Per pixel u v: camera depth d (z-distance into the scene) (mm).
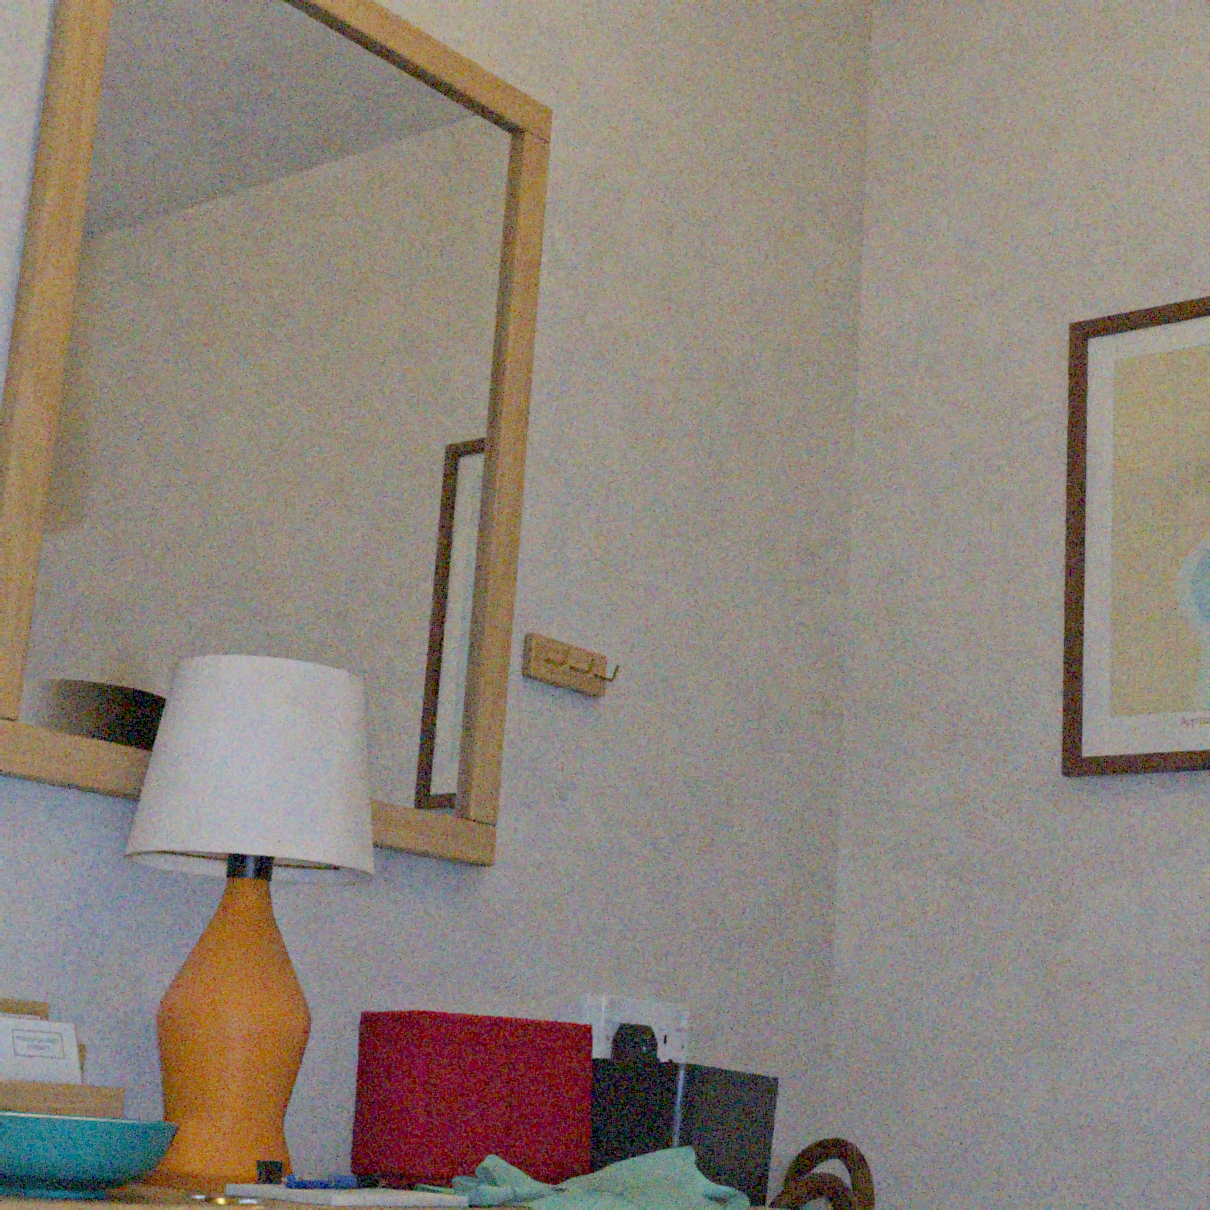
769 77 2646
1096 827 2392
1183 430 2417
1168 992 2297
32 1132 1321
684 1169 1846
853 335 2742
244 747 1627
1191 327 2440
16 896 1678
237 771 1620
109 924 1745
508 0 2261
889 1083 2484
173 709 1669
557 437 2255
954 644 2561
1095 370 2506
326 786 1643
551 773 2196
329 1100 1914
